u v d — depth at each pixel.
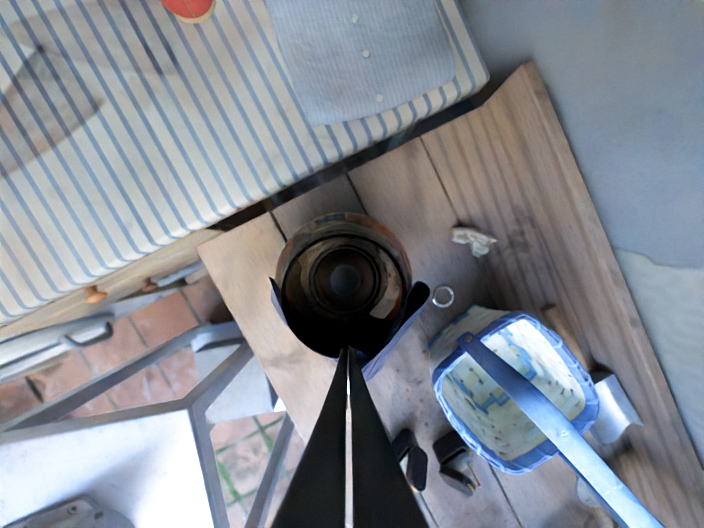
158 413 0.451
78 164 0.359
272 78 0.368
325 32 0.360
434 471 0.444
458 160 0.413
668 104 0.247
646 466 0.453
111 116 0.358
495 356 0.255
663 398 0.362
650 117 0.263
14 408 1.214
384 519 0.097
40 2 0.343
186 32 0.357
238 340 1.068
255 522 0.634
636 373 0.379
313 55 0.358
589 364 0.450
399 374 0.429
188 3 0.326
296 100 0.372
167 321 1.234
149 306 1.224
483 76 0.387
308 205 0.402
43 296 0.368
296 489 0.106
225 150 0.370
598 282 0.365
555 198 0.365
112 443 0.446
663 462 0.412
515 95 0.347
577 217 0.347
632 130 0.281
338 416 0.138
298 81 0.350
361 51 0.363
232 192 0.374
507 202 0.422
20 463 0.439
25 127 0.352
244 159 0.372
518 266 0.430
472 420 0.361
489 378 0.433
